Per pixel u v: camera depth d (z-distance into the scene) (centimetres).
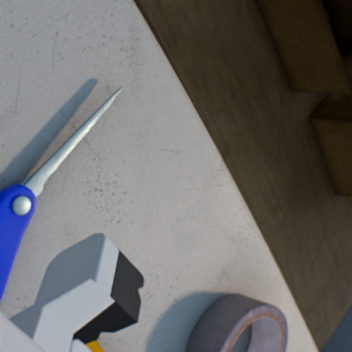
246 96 118.7
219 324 45.2
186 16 105.7
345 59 128.0
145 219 41.8
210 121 112.9
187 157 43.6
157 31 102.1
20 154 35.0
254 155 122.5
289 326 55.7
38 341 8.7
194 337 46.0
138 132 40.4
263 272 51.4
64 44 35.8
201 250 45.8
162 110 41.5
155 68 40.6
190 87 108.5
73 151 37.3
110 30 37.8
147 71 40.2
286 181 131.0
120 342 41.9
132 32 38.9
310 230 140.3
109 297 11.2
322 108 133.6
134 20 38.9
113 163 39.4
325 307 151.3
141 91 40.1
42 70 35.1
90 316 10.2
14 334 7.3
